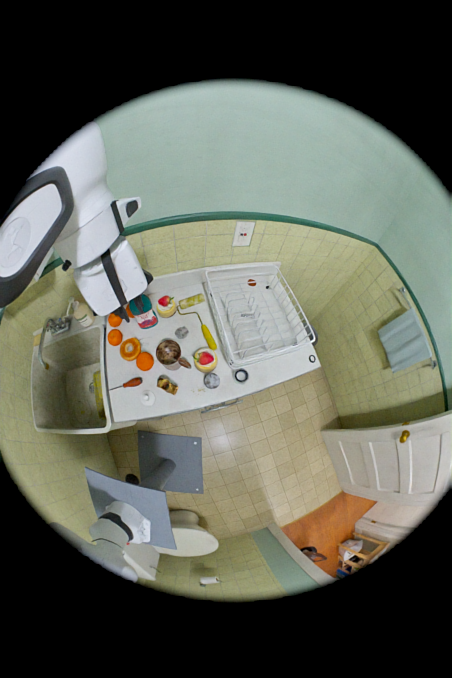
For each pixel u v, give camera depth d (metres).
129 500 0.314
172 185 0.315
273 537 0.677
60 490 0.224
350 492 0.944
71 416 0.628
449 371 0.339
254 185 0.380
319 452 1.260
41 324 0.463
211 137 0.194
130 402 0.490
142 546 0.319
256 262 0.721
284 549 0.473
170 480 1.002
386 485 0.525
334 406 1.470
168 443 1.143
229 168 0.308
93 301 0.188
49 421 0.425
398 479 0.435
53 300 0.421
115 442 1.048
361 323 1.065
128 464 0.990
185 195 0.362
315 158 0.267
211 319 0.661
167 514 0.322
